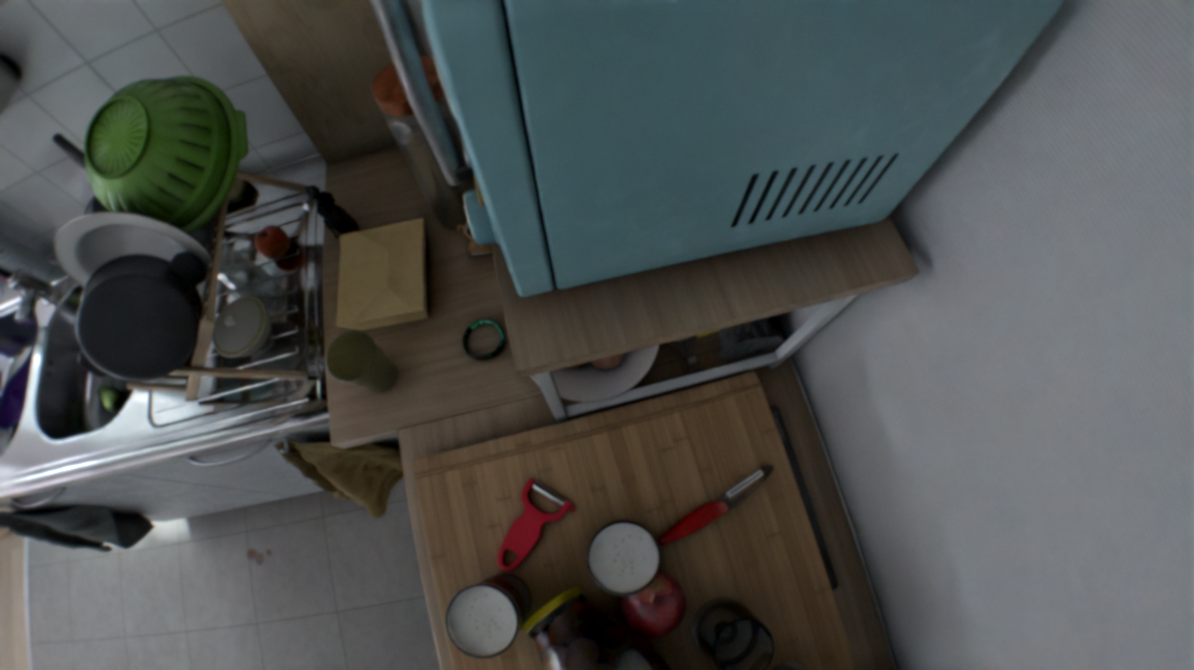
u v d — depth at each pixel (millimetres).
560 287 352
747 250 396
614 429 646
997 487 369
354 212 833
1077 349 272
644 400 714
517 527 591
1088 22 201
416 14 708
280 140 847
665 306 376
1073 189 249
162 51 587
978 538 400
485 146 205
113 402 782
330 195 730
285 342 769
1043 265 287
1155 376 217
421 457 630
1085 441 275
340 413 699
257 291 805
